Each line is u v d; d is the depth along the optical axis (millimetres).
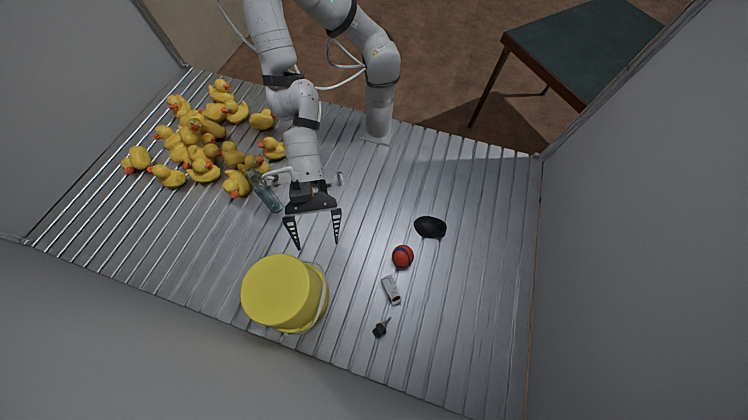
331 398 408
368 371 686
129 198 875
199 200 876
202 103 1053
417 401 617
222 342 505
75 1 774
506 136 1983
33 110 757
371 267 786
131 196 878
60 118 816
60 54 776
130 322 420
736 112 386
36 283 445
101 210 857
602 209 593
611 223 555
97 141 925
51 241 812
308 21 2548
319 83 2201
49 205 851
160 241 815
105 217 847
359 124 1029
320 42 2420
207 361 371
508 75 2257
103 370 246
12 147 739
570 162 776
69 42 787
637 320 439
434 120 2043
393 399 550
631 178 539
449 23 2551
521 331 717
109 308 456
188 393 261
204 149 871
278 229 839
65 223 837
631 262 482
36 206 822
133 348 322
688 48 498
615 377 447
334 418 333
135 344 337
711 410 317
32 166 788
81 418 175
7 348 225
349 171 925
